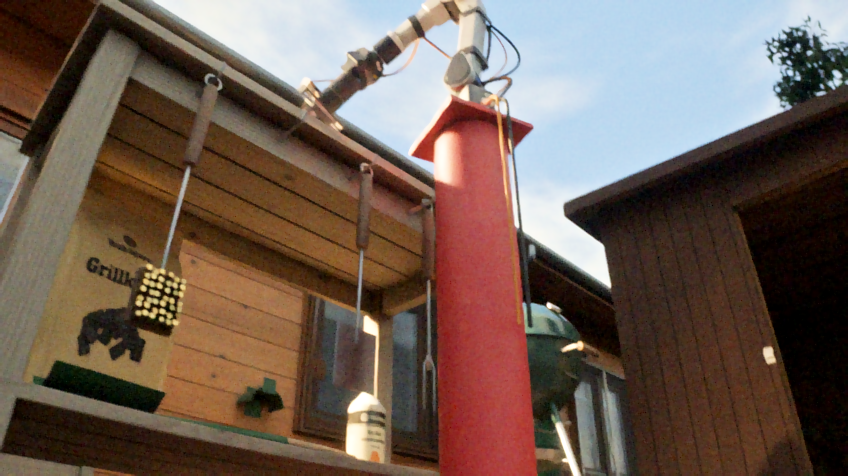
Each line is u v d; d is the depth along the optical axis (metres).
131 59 0.839
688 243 3.399
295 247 1.396
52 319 0.822
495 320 0.812
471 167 0.951
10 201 2.582
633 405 3.253
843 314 5.333
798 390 5.409
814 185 3.462
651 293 3.451
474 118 1.008
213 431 0.723
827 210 3.859
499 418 0.739
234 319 3.241
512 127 1.027
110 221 1.033
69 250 0.895
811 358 5.433
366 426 1.288
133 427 0.659
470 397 0.758
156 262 1.032
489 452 0.715
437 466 3.936
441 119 1.010
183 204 1.240
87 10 2.726
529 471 0.722
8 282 0.606
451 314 0.835
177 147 1.080
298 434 3.251
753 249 4.318
